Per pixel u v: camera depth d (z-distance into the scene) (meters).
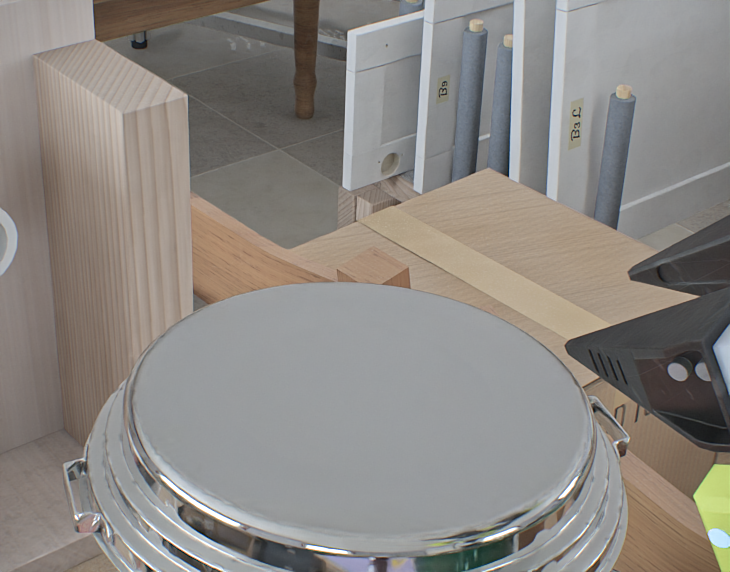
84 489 0.497
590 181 1.947
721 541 0.337
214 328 0.532
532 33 1.866
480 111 2.091
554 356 0.532
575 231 1.416
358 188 2.250
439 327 0.544
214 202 2.992
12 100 0.765
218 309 0.544
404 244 1.382
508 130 2.036
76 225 0.781
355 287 0.565
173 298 0.774
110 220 0.747
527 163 1.947
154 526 0.457
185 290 0.777
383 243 1.384
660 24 1.922
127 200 0.727
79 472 0.500
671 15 1.930
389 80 2.106
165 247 0.755
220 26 3.505
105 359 0.805
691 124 2.046
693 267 0.430
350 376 0.512
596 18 1.824
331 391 0.503
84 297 0.801
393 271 0.930
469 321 0.549
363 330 0.540
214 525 0.445
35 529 0.807
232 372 0.509
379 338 0.536
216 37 3.748
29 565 0.786
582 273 1.348
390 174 2.186
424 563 0.437
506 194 1.477
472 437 0.485
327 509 0.444
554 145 1.874
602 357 0.402
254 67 3.591
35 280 0.824
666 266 0.435
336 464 0.466
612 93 1.863
